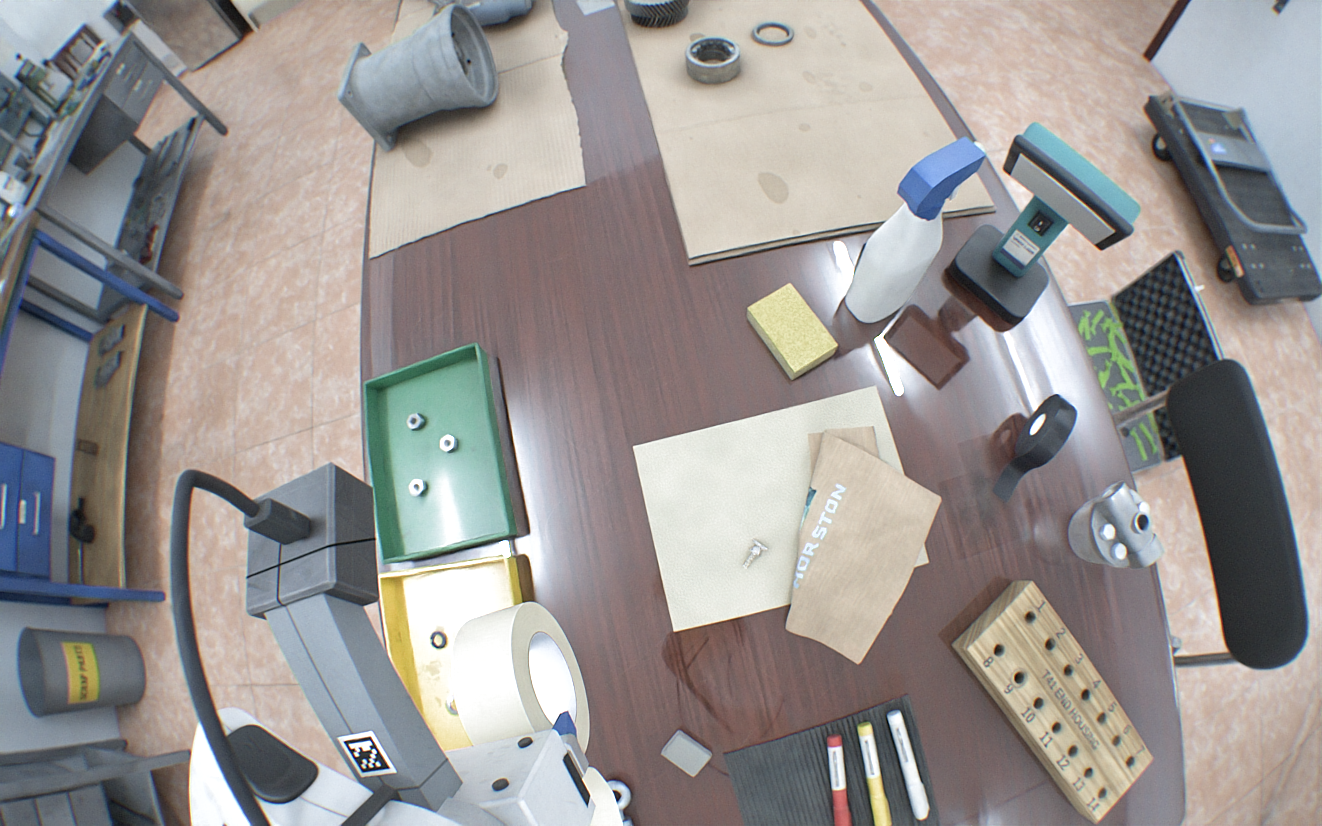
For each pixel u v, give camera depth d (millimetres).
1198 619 1046
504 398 646
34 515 943
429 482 625
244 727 115
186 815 1181
